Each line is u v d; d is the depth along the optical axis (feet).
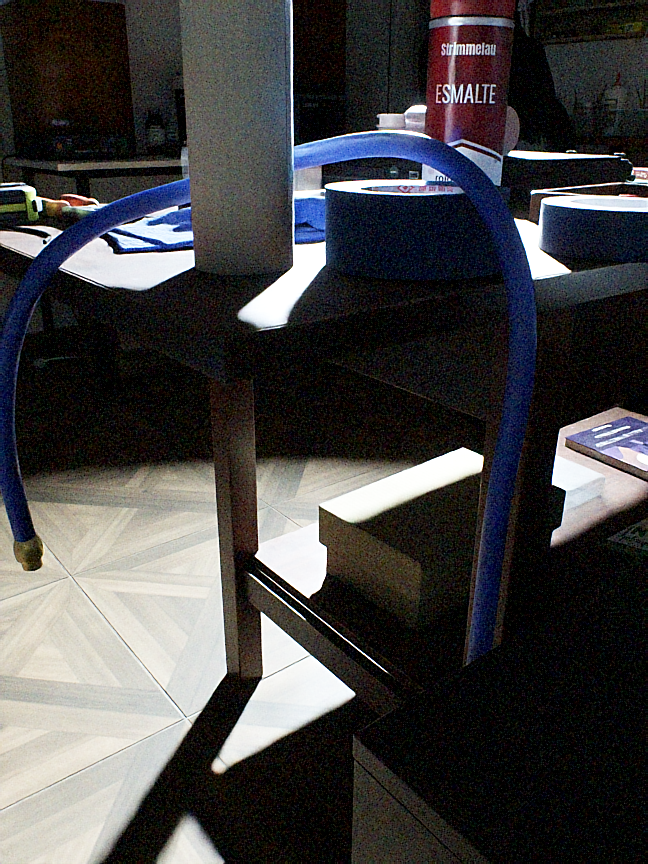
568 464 4.568
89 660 4.038
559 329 1.896
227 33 1.391
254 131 1.465
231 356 1.141
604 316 2.083
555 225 1.827
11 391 1.662
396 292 1.416
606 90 8.949
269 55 1.429
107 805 3.171
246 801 3.198
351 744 3.501
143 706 3.722
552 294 1.609
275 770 3.356
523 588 2.190
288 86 1.494
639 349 2.265
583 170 3.115
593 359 2.116
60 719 3.633
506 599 2.161
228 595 3.699
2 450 1.697
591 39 8.718
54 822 3.088
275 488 5.958
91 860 2.928
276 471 6.248
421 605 3.011
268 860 2.937
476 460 3.771
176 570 4.861
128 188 9.673
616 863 1.165
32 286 1.603
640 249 1.727
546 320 1.848
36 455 6.523
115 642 4.182
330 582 3.386
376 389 8.175
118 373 8.376
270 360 1.190
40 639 4.199
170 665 4.007
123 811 3.144
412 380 2.319
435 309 1.393
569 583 3.383
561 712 1.473
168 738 3.527
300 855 2.963
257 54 1.416
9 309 1.610
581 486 4.291
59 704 3.728
